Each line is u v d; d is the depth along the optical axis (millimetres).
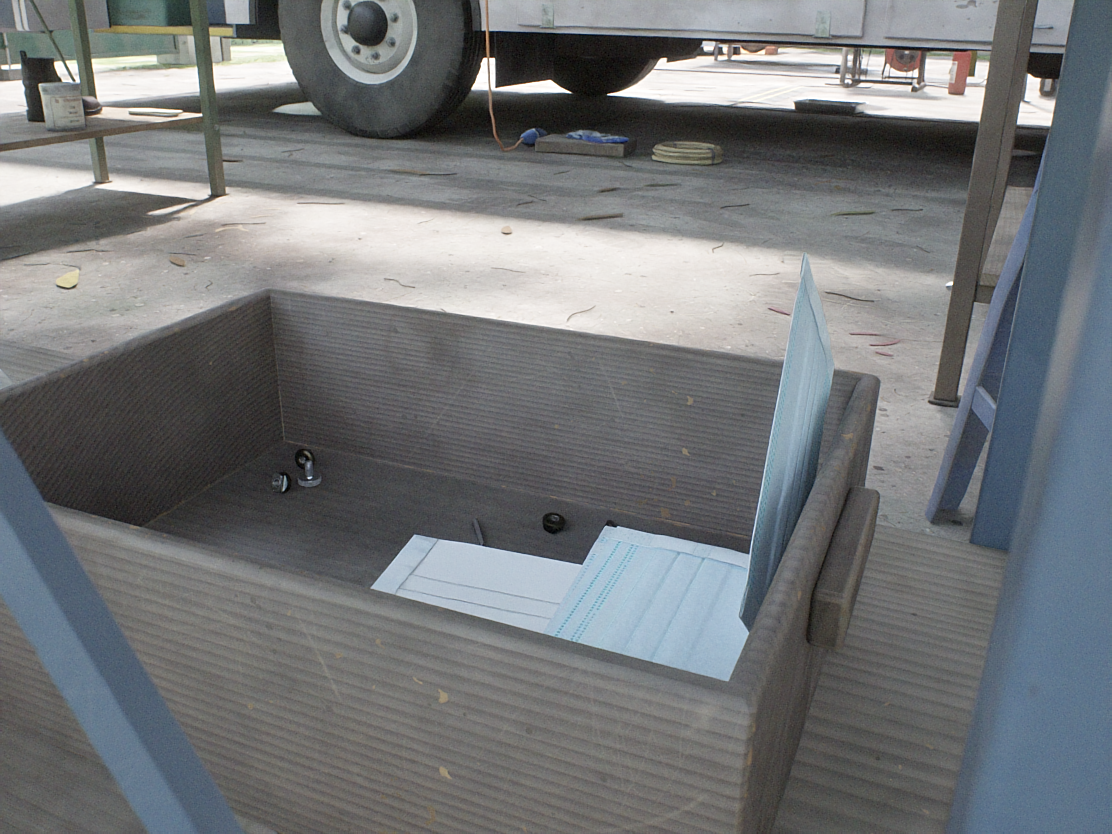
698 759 299
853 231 2580
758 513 409
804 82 7175
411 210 2730
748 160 3665
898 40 3073
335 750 362
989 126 1329
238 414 659
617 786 315
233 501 626
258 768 384
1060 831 89
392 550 575
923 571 583
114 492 569
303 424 697
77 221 2550
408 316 631
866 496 449
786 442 448
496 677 319
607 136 3736
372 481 655
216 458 646
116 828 394
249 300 652
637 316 1866
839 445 451
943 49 4574
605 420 603
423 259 2235
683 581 492
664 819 313
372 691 344
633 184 3157
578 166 3467
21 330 1735
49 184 3030
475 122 4602
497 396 627
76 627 134
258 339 665
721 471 585
